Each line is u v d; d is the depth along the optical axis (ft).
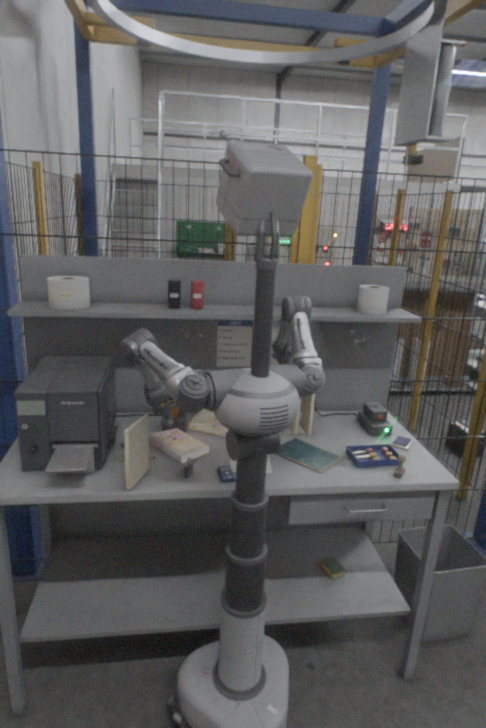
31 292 6.482
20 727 5.907
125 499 5.220
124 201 26.998
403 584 7.668
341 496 5.687
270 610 6.447
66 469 4.970
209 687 5.587
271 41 42.809
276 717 5.303
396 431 6.989
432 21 9.856
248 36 41.837
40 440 5.409
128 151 36.082
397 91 55.010
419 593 6.337
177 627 6.125
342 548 7.700
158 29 41.225
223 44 13.572
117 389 7.048
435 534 6.053
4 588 5.470
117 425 6.745
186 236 27.980
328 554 7.550
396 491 5.769
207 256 28.479
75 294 6.045
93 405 5.367
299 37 41.462
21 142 10.688
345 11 33.022
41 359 6.770
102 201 22.932
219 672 5.624
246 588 5.107
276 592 6.754
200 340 6.990
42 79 12.380
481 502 8.848
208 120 53.351
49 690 6.367
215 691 5.545
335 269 6.935
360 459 6.120
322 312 6.683
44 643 7.032
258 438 4.702
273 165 3.864
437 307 12.329
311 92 53.865
